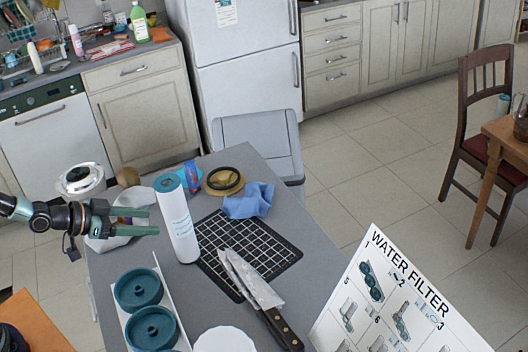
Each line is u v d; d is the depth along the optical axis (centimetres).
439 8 318.1
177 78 257.0
